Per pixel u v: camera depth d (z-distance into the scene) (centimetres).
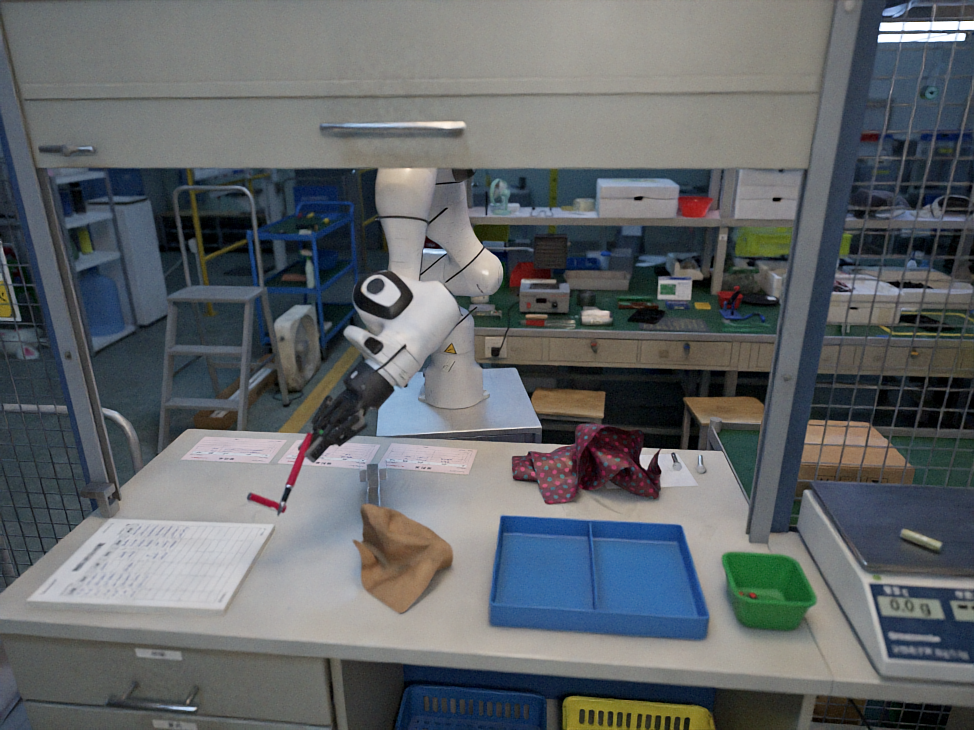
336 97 94.8
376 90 93.6
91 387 117.6
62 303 109.7
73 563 106.7
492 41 90.2
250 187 617.8
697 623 90.8
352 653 92.5
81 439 118.9
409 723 134.5
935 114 686.4
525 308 287.6
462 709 139.2
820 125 88.8
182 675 99.0
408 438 148.7
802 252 94.8
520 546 111.3
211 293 336.4
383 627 94.7
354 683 105.1
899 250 736.8
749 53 87.6
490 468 136.1
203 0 92.1
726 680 87.5
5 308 119.0
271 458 140.3
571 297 313.1
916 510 102.2
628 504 123.4
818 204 92.3
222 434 151.2
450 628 94.4
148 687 100.7
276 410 376.8
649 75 89.7
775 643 91.4
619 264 347.4
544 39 89.5
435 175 125.5
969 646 84.1
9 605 99.5
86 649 99.2
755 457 151.7
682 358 266.3
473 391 170.6
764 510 109.8
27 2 94.6
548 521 112.9
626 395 392.7
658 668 87.9
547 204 758.4
